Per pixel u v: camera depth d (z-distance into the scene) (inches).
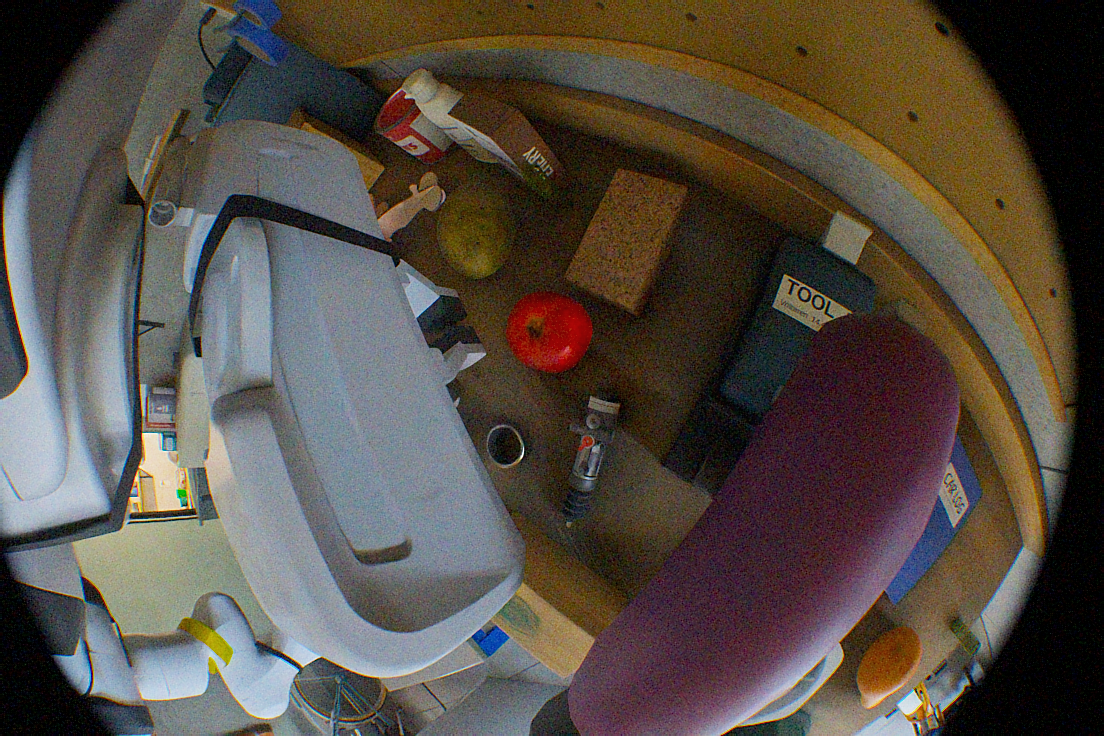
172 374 38.73
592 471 9.72
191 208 2.46
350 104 17.25
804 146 4.97
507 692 42.58
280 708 9.85
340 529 2.30
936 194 2.00
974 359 3.05
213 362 2.38
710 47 3.63
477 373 12.86
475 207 10.27
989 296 2.04
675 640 2.16
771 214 7.77
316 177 3.90
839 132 3.14
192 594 40.23
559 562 9.79
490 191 10.88
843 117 2.81
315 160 4.01
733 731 5.72
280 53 8.86
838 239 4.92
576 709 2.62
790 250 5.92
